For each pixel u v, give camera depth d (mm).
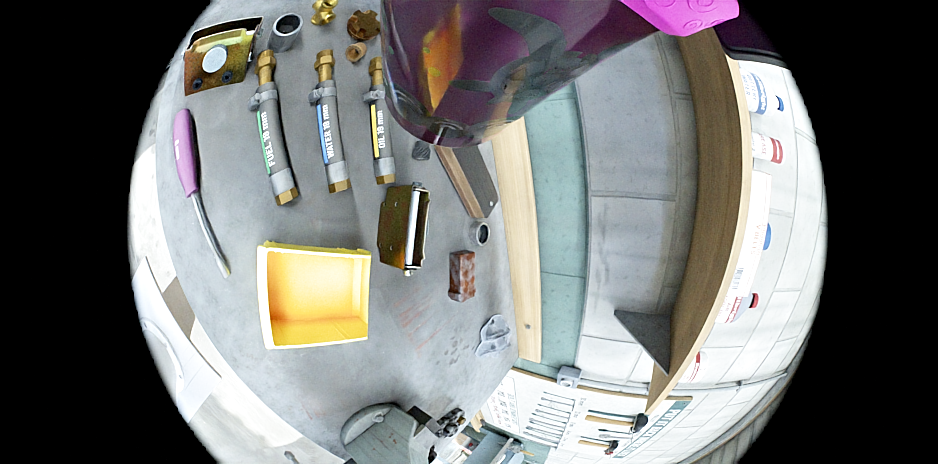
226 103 116
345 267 293
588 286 593
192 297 95
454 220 484
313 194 251
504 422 1258
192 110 69
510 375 934
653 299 486
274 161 181
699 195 324
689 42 170
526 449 1446
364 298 298
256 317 179
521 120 508
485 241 544
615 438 726
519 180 574
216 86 91
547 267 649
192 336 304
